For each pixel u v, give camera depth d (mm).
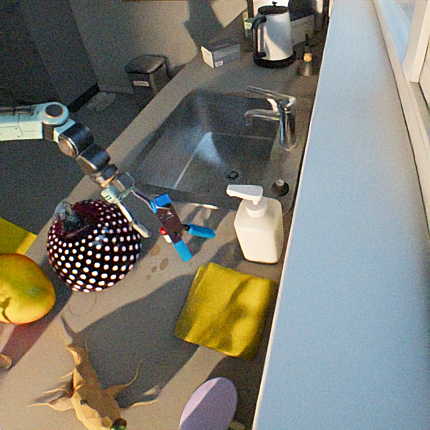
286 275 238
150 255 483
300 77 1061
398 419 142
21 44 1778
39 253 441
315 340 192
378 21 822
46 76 1941
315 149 377
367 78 537
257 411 148
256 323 389
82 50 2254
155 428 255
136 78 2056
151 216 555
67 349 316
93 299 394
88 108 2251
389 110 454
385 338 193
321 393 160
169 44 2171
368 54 626
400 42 599
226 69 1098
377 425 140
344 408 151
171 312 401
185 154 891
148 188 612
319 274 240
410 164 358
